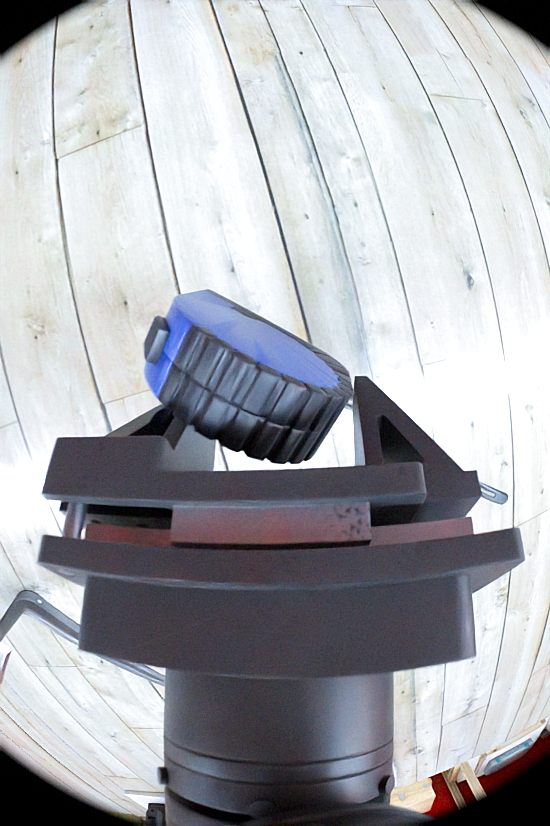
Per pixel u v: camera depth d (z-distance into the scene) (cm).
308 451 11.4
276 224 25.2
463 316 27.5
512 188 26.0
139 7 19.7
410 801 116.6
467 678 35.5
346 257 26.0
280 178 24.6
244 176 24.4
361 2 21.4
